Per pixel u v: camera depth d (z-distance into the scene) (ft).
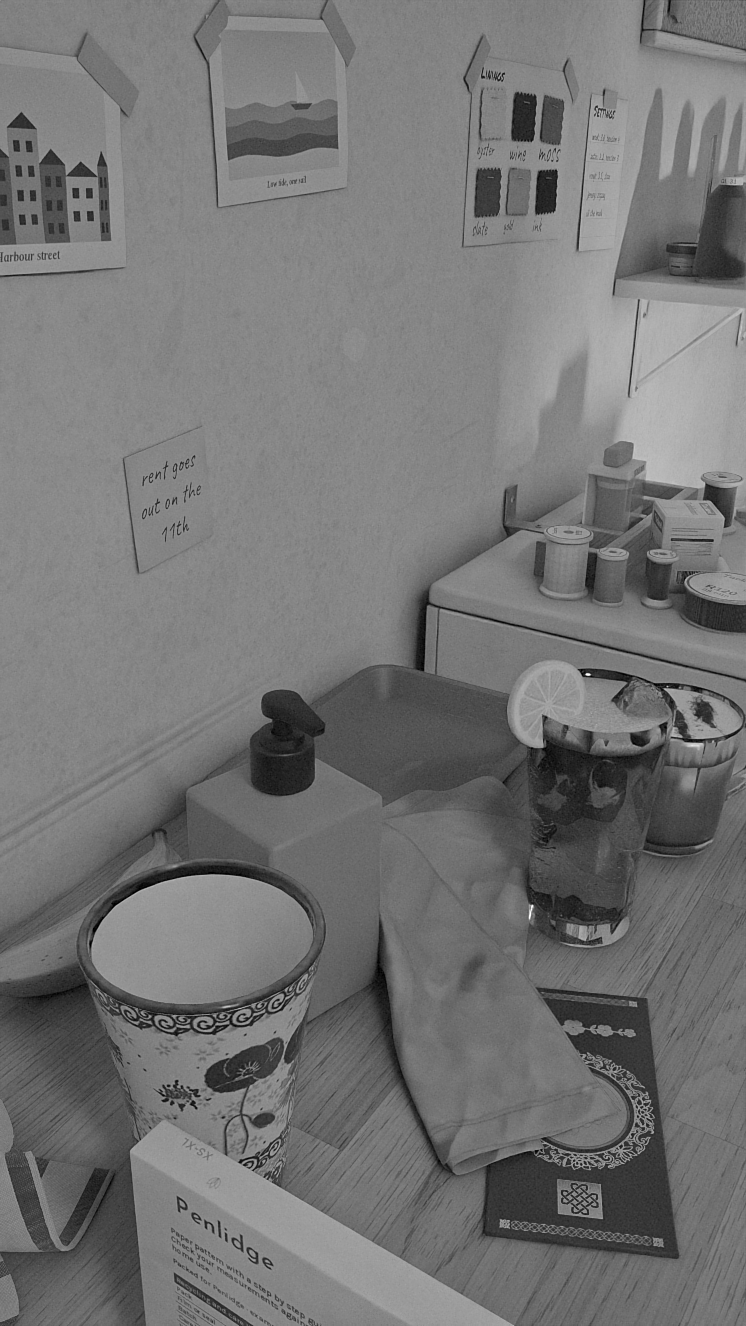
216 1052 1.468
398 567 3.427
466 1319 1.152
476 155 3.251
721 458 6.305
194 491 2.535
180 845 2.627
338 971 2.118
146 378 2.329
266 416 2.701
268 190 2.511
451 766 2.951
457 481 3.628
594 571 3.452
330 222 2.739
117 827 2.581
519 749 2.862
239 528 2.712
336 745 3.040
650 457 5.237
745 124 5.298
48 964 2.114
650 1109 1.931
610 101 3.940
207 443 2.540
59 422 2.157
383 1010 2.149
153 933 1.697
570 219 3.899
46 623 2.249
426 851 2.433
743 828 2.738
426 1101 1.904
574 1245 1.700
